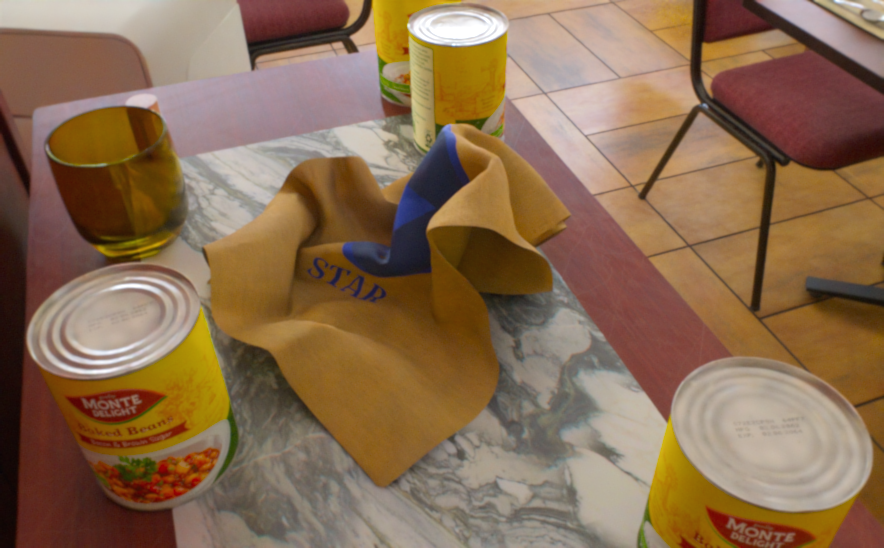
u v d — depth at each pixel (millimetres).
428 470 425
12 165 722
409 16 660
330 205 545
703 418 325
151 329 366
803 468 306
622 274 544
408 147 663
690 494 315
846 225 2247
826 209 2307
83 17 1238
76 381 343
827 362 1861
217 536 397
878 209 2301
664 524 342
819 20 1502
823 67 1943
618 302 523
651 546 361
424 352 487
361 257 505
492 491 415
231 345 495
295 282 531
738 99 1883
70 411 362
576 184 624
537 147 665
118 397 351
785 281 2073
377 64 780
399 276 518
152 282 389
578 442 438
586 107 2753
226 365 483
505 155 538
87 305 378
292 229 513
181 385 368
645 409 454
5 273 612
